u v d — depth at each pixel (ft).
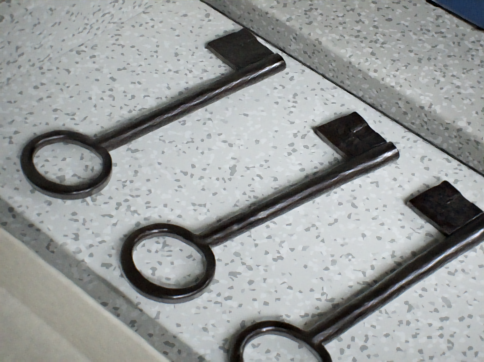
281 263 1.514
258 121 1.701
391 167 1.663
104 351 1.299
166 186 1.589
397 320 1.469
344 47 1.846
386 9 1.930
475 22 1.879
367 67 1.820
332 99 1.754
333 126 1.682
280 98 1.743
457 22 1.925
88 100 1.694
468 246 1.537
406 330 1.459
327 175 1.593
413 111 1.802
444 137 1.791
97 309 1.221
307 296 1.480
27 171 1.549
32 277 1.306
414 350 1.439
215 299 1.461
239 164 1.634
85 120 1.663
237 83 1.715
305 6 1.911
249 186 1.606
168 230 1.503
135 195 1.571
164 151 1.636
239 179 1.613
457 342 1.455
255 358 1.405
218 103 1.720
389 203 1.612
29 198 1.547
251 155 1.649
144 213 1.550
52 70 1.731
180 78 1.750
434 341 1.452
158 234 1.507
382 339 1.445
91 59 1.759
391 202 1.614
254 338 1.410
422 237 1.574
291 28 1.885
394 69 1.821
